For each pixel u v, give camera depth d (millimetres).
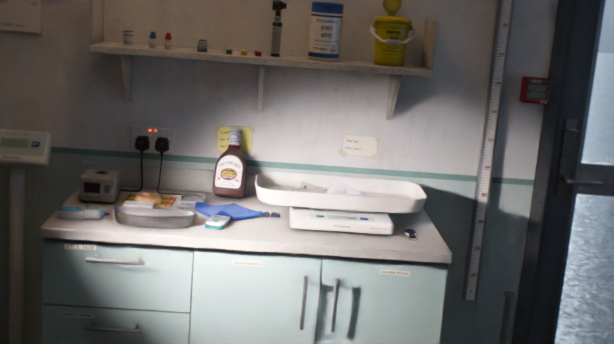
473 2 2973
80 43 2957
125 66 2836
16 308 3018
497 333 3238
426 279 2604
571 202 3215
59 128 3016
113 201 2798
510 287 3200
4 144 2880
